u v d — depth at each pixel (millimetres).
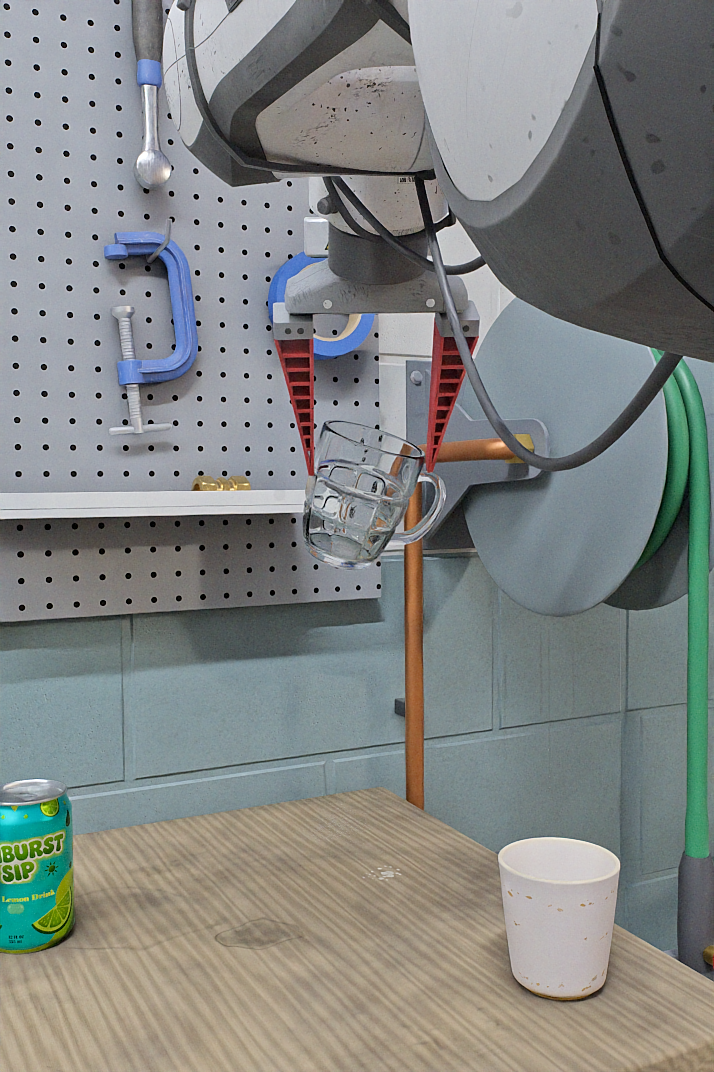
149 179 939
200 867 894
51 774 977
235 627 1055
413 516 1094
